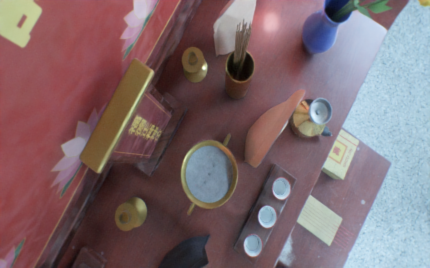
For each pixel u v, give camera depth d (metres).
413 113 2.127
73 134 0.551
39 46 0.369
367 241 2.050
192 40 0.870
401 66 2.158
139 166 0.804
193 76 0.850
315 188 1.215
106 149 0.485
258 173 0.835
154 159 0.805
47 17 0.359
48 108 0.445
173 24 0.755
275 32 0.871
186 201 0.829
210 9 0.878
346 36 0.869
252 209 0.807
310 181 0.833
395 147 2.106
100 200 0.831
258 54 0.865
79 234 0.823
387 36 2.178
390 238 2.051
